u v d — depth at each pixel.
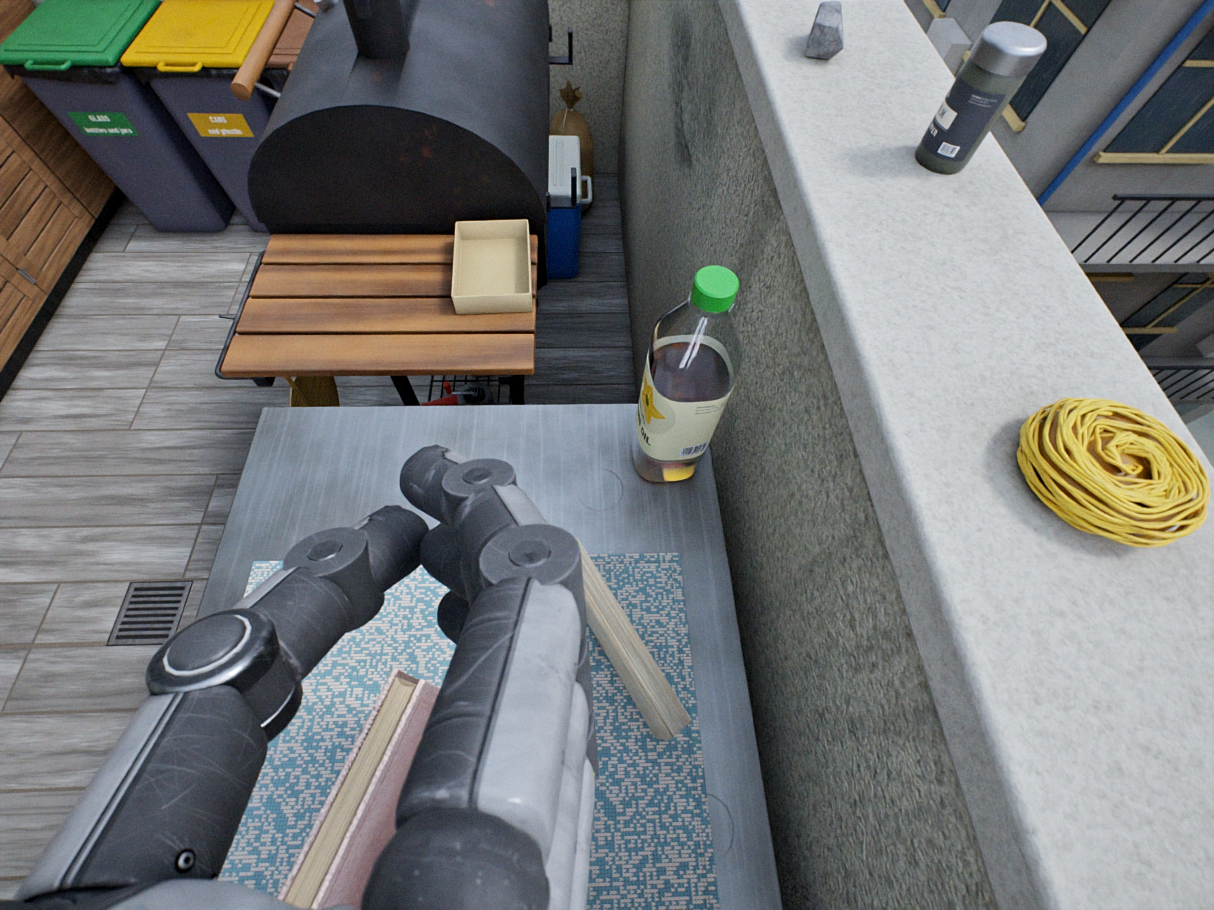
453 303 0.718
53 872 0.094
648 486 0.629
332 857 0.262
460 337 0.716
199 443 1.546
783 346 0.519
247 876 0.445
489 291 0.754
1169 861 0.220
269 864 0.449
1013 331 0.358
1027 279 0.383
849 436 0.399
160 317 1.769
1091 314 0.368
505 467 0.158
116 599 1.329
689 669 0.532
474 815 0.074
